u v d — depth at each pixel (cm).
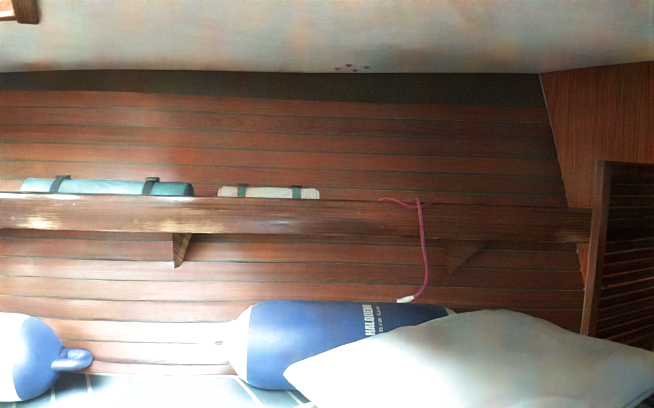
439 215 113.1
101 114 131.8
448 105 138.3
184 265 126.3
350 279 128.4
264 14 80.1
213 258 127.1
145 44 103.1
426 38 97.3
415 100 138.8
